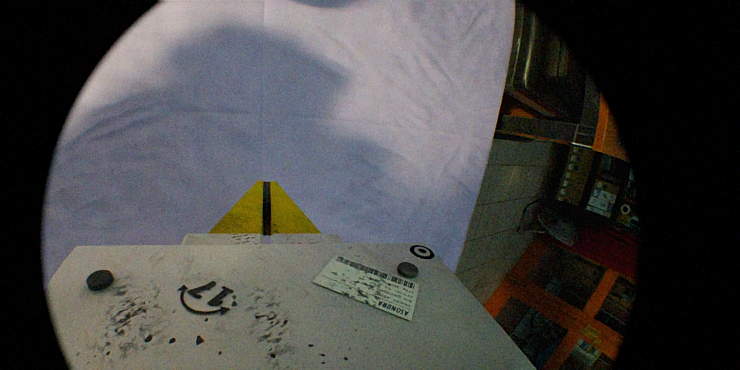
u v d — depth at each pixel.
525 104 0.744
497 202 2.033
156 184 0.281
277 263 0.071
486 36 0.425
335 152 0.378
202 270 0.065
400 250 0.087
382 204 0.464
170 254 0.068
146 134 0.257
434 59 0.394
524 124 0.573
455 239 0.626
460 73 0.431
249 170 0.329
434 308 0.065
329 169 0.384
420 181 0.488
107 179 0.253
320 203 0.400
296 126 0.335
